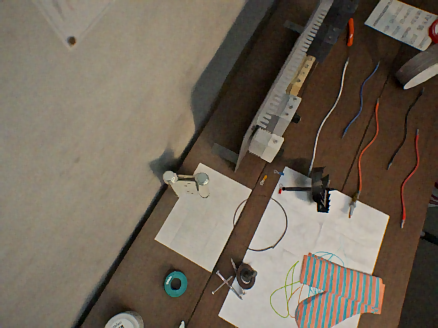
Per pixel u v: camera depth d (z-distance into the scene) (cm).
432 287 148.1
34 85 26.0
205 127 82.1
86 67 30.7
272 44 92.5
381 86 87.8
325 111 84.5
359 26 95.5
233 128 82.1
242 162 78.6
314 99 85.9
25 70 24.5
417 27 95.4
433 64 75.7
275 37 93.5
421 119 84.2
